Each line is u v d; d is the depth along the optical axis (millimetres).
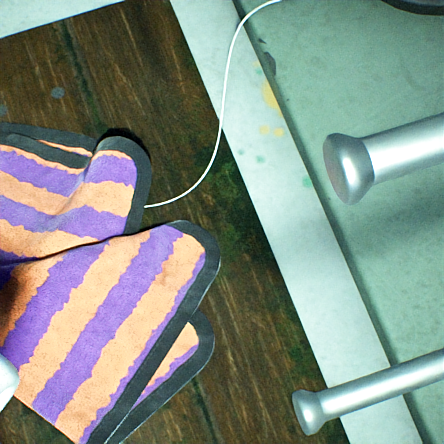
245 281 661
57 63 718
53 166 684
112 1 737
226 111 705
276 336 648
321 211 678
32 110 705
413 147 266
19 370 630
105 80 713
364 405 414
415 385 415
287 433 626
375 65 691
